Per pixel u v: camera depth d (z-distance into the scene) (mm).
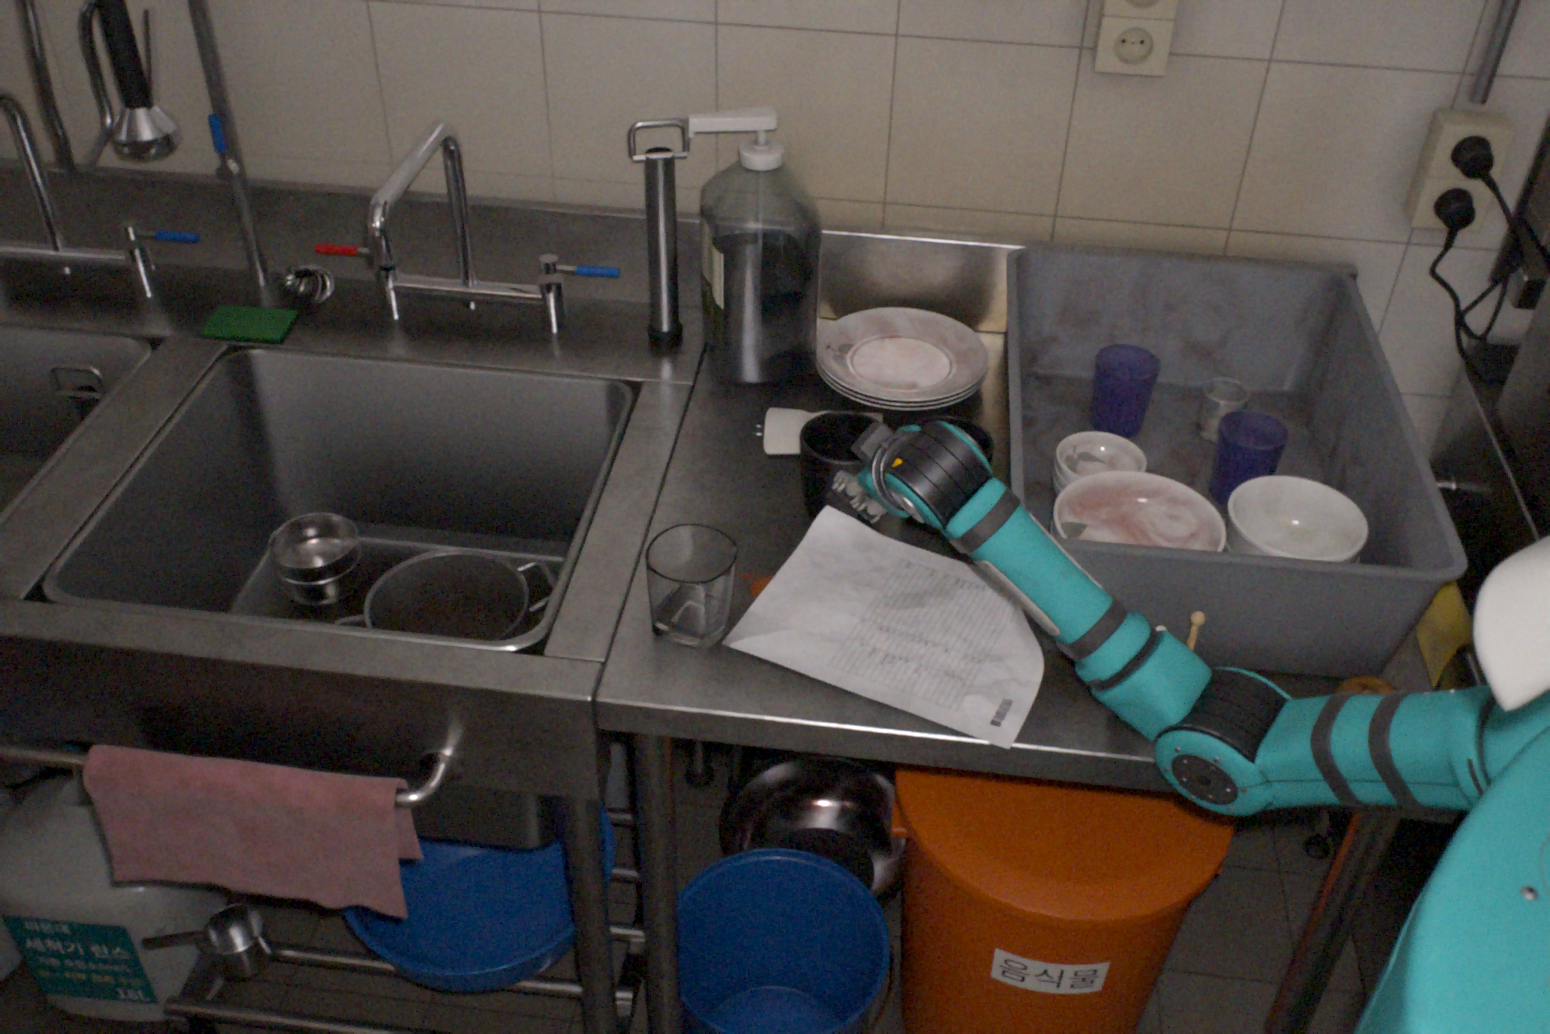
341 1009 1988
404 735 1344
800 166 1699
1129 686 1122
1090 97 1604
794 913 1943
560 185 1755
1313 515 1406
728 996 2006
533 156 1735
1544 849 697
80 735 1406
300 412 1761
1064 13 1551
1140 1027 1991
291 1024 1753
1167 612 1279
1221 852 1619
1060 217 1696
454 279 1744
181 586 1644
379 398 1732
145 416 1603
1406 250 1666
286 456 1807
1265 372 1673
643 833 1443
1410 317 1717
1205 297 1634
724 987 1991
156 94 1508
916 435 1142
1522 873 686
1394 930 1787
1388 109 1569
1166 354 1674
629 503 1499
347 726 1347
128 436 1573
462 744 1341
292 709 1342
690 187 1734
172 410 1614
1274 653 1301
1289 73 1559
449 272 1824
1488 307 1697
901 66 1610
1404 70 1542
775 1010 1996
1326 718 1041
